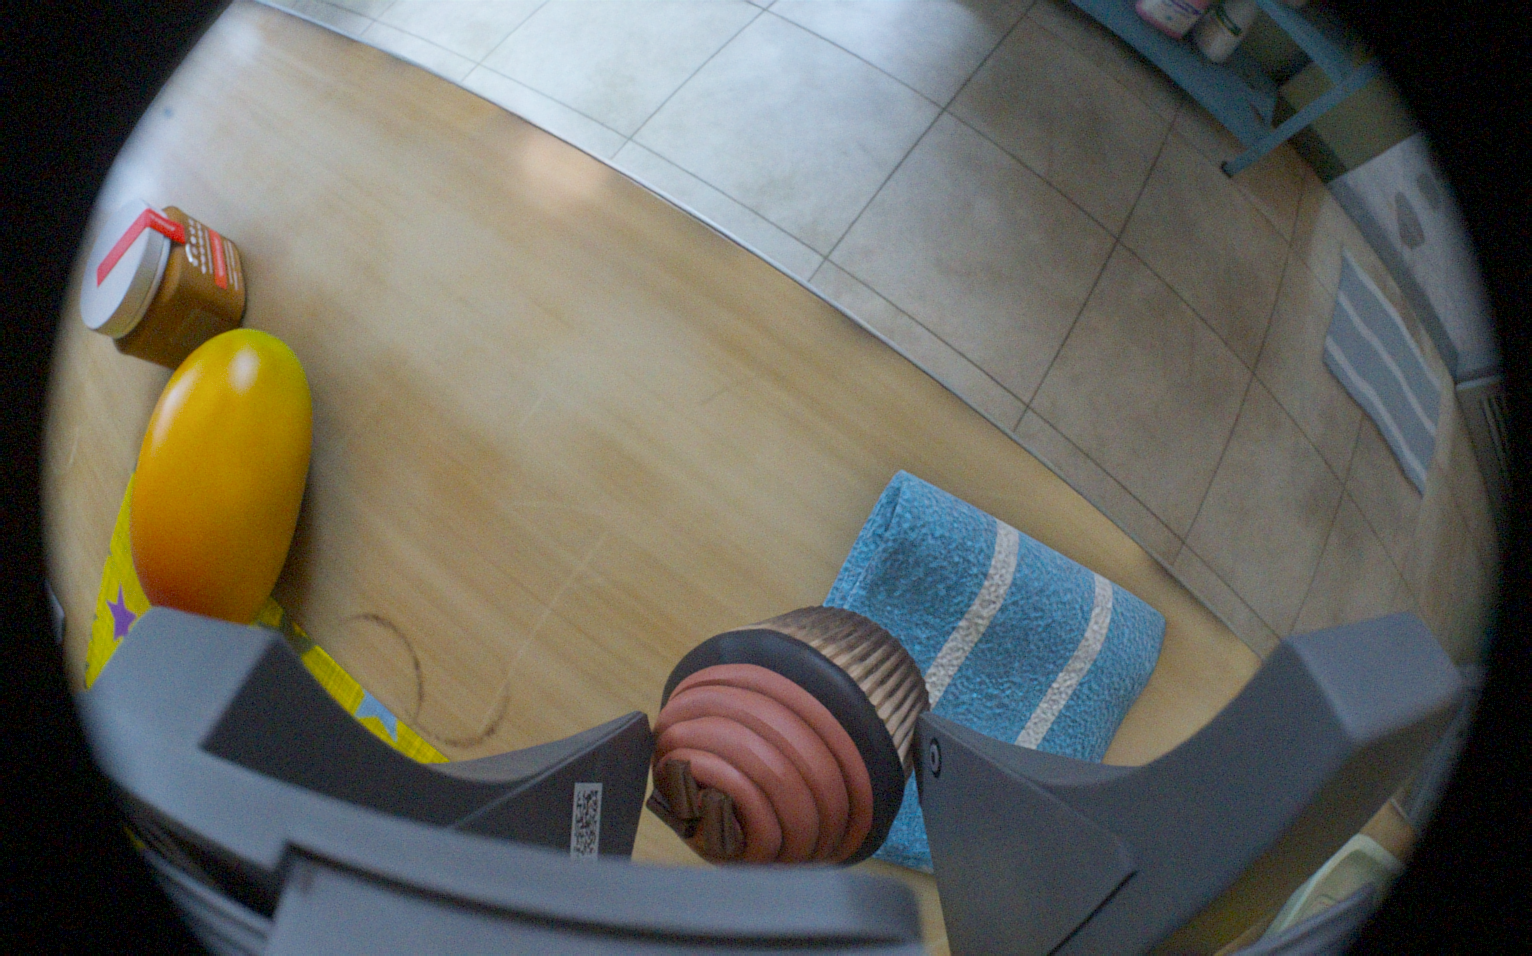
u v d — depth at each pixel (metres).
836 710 0.127
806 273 1.017
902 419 0.246
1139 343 1.054
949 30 1.070
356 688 0.224
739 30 1.038
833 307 0.248
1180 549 1.040
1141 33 0.957
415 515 0.231
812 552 0.241
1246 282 1.087
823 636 0.148
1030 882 0.070
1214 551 1.044
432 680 0.228
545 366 0.238
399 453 0.232
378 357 0.233
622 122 1.012
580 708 0.232
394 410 0.233
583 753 0.094
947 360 1.024
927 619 0.232
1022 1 1.092
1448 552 1.120
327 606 0.226
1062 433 1.032
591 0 1.024
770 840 0.118
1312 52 0.658
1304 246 1.113
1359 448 1.094
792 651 0.133
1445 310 1.177
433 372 0.235
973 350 1.028
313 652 0.223
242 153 0.232
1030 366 1.034
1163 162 1.088
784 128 1.030
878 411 0.246
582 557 0.235
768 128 1.028
